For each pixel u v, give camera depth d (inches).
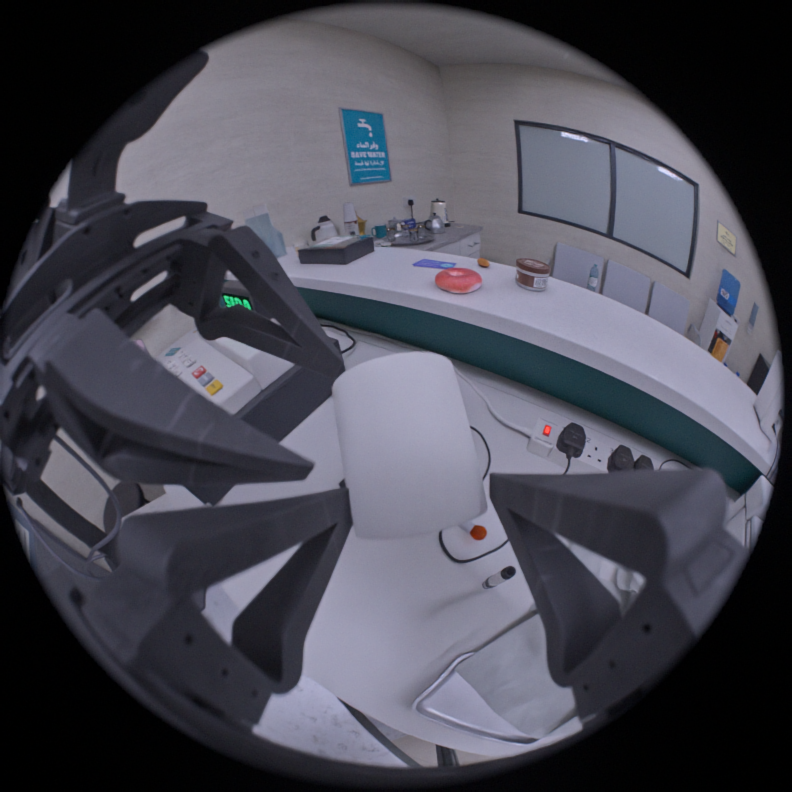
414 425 3.25
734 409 6.51
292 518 2.24
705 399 8.02
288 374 18.61
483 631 9.55
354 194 56.70
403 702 6.86
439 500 2.97
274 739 4.44
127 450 1.99
